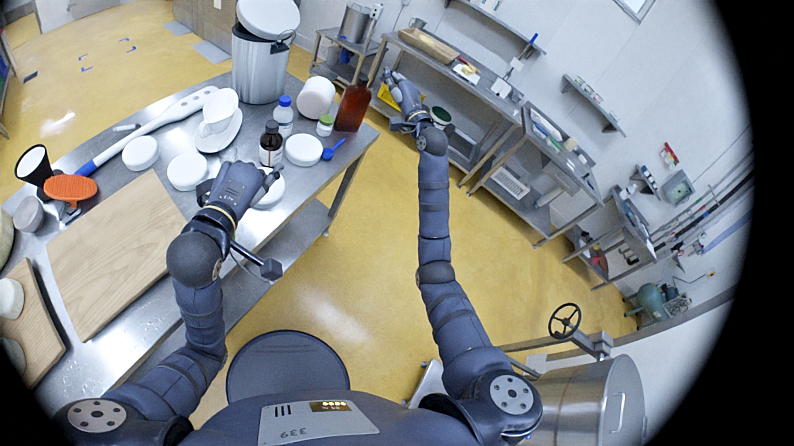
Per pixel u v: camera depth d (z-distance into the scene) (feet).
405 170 6.980
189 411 0.593
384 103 7.616
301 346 2.785
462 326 1.054
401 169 6.952
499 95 5.736
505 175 7.324
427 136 1.604
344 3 7.990
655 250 4.962
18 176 0.727
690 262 3.963
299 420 0.572
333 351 2.876
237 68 2.229
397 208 5.998
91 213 1.139
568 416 1.279
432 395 0.704
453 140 7.571
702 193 3.202
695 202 3.367
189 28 8.625
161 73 6.399
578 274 6.575
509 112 5.292
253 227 1.712
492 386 0.645
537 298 5.408
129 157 1.538
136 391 0.434
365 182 6.212
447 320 1.129
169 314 1.109
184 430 0.401
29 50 4.422
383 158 7.005
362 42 7.409
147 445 0.234
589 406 1.159
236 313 2.835
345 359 3.477
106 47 6.362
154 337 0.976
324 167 2.308
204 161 1.802
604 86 4.708
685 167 3.561
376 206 5.837
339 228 5.151
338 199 3.900
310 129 2.583
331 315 3.934
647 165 4.620
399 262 5.054
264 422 0.553
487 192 7.638
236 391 2.106
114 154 1.542
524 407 0.516
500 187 6.845
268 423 0.546
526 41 5.042
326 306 4.016
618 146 5.146
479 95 5.374
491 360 0.783
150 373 0.619
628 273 4.933
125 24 7.862
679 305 3.754
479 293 5.074
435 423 0.517
